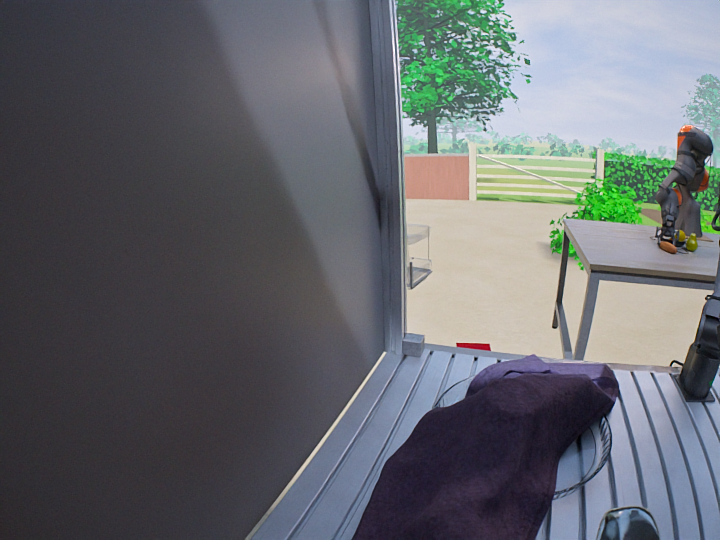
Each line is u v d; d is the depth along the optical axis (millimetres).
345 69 497
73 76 162
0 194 133
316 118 438
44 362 164
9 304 144
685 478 307
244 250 339
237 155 316
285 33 355
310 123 426
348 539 349
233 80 297
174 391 265
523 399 413
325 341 509
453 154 8856
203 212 286
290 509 393
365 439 516
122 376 220
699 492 270
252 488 362
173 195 255
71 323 183
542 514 322
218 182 298
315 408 493
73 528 160
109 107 192
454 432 438
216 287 307
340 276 538
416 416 558
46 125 154
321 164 460
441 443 439
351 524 370
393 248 692
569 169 7851
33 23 122
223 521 314
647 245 1509
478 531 278
